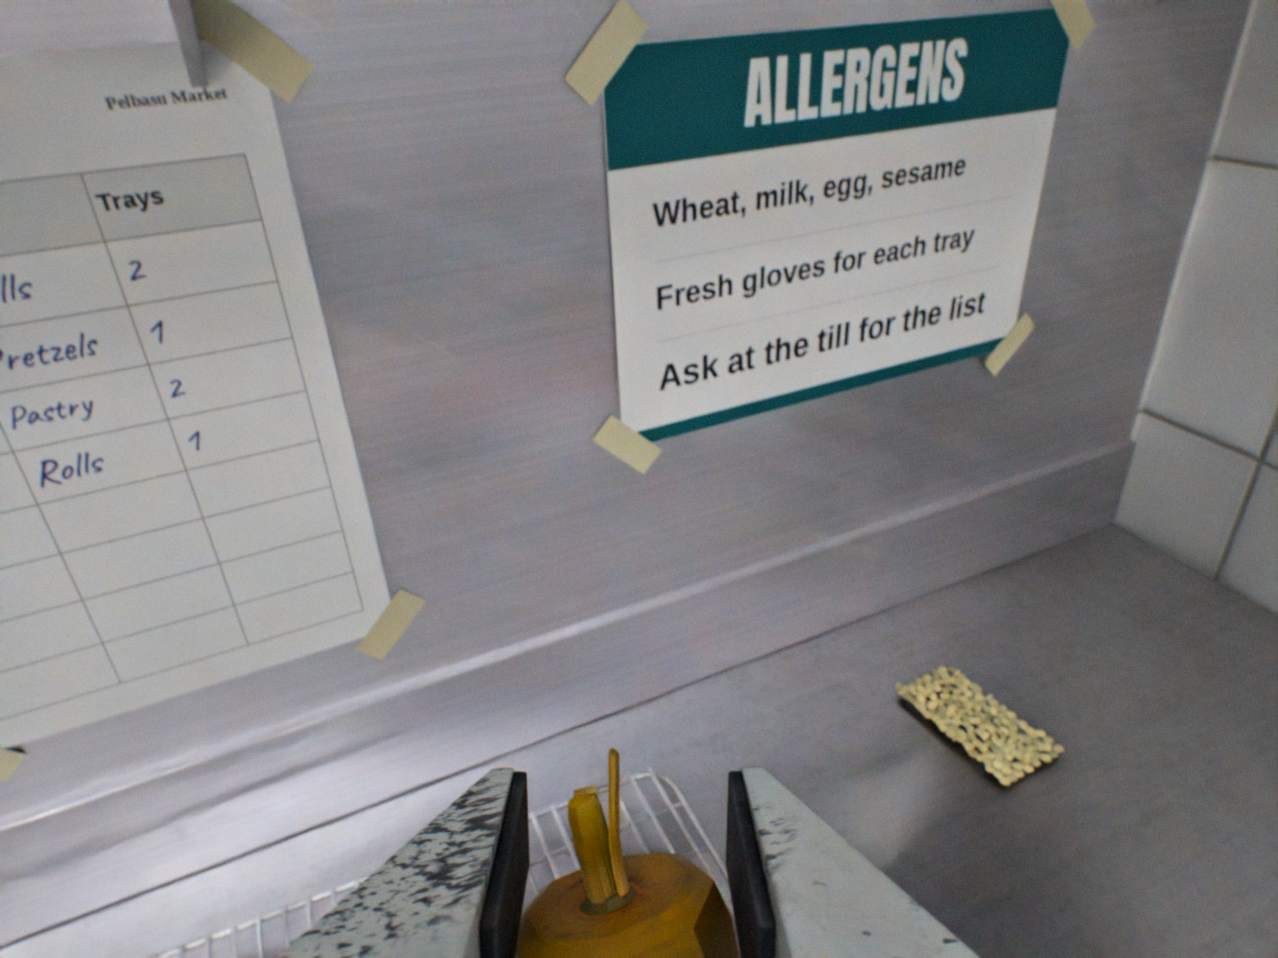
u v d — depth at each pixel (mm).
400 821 526
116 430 382
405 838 515
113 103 330
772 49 434
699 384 508
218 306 377
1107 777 531
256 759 484
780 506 585
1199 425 683
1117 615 658
